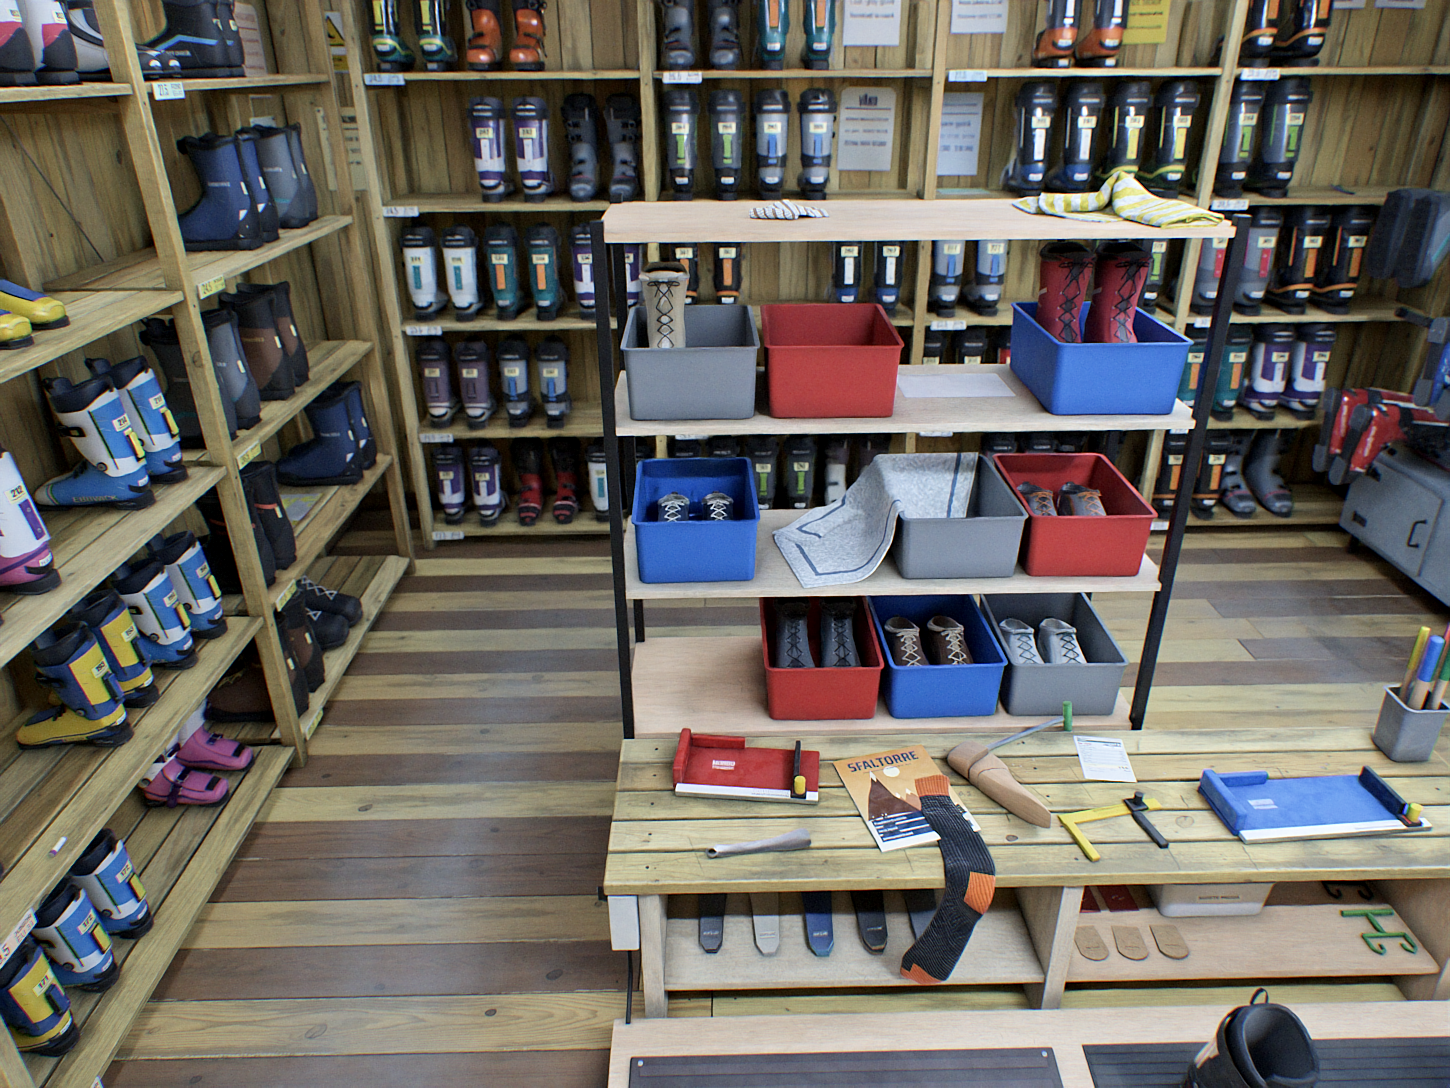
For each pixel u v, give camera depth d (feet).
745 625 11.676
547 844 8.434
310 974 7.249
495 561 13.184
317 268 13.158
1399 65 12.365
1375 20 12.136
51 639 6.765
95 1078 6.236
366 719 10.043
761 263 13.256
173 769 8.400
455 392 13.946
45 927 6.454
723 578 6.994
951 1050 6.272
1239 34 10.941
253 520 8.789
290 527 9.368
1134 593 12.315
